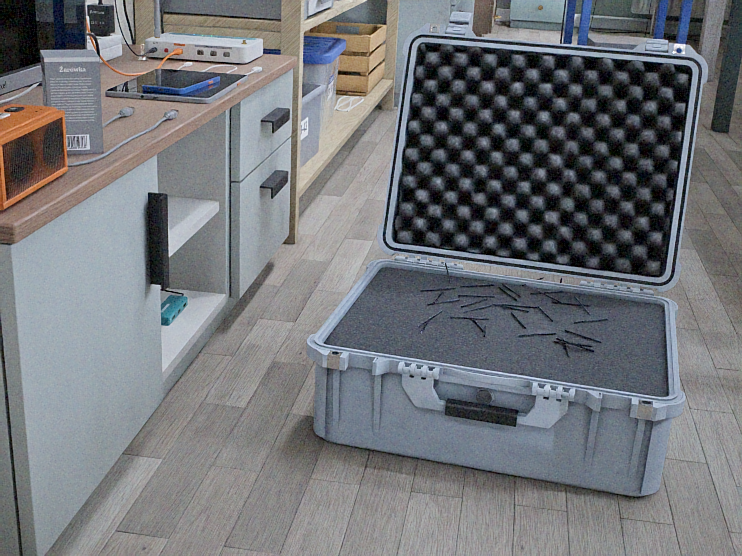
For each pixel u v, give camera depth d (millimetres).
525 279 1681
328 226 2434
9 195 955
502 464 1386
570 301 1620
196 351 1705
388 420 1408
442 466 1409
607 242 1683
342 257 2225
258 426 1490
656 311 1598
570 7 3900
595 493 1362
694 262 2319
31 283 980
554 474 1370
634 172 1672
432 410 1384
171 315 1634
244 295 1981
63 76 1139
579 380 1345
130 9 2149
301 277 2093
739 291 2149
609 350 1444
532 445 1362
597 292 1651
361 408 1413
